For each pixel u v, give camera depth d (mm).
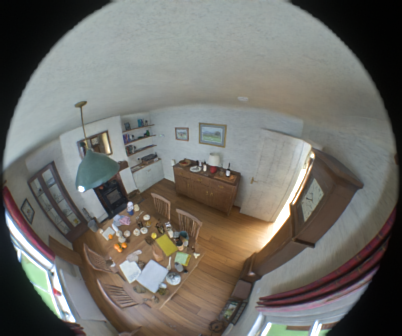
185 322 689
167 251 1145
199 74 434
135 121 2685
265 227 2198
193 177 2560
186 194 2995
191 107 2232
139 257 1022
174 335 450
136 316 611
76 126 1055
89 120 1136
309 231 465
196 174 2439
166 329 531
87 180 472
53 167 893
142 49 147
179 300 1025
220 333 500
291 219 695
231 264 1578
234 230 2213
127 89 491
